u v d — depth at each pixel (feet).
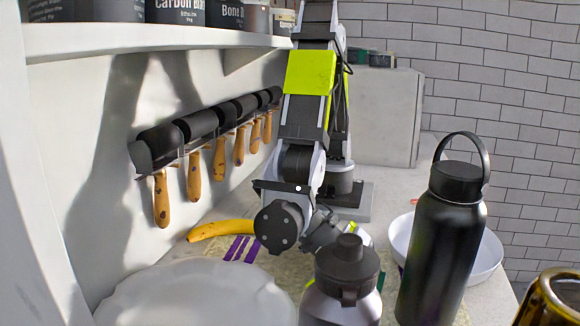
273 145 3.866
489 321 1.321
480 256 1.783
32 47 0.521
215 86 2.362
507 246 5.097
